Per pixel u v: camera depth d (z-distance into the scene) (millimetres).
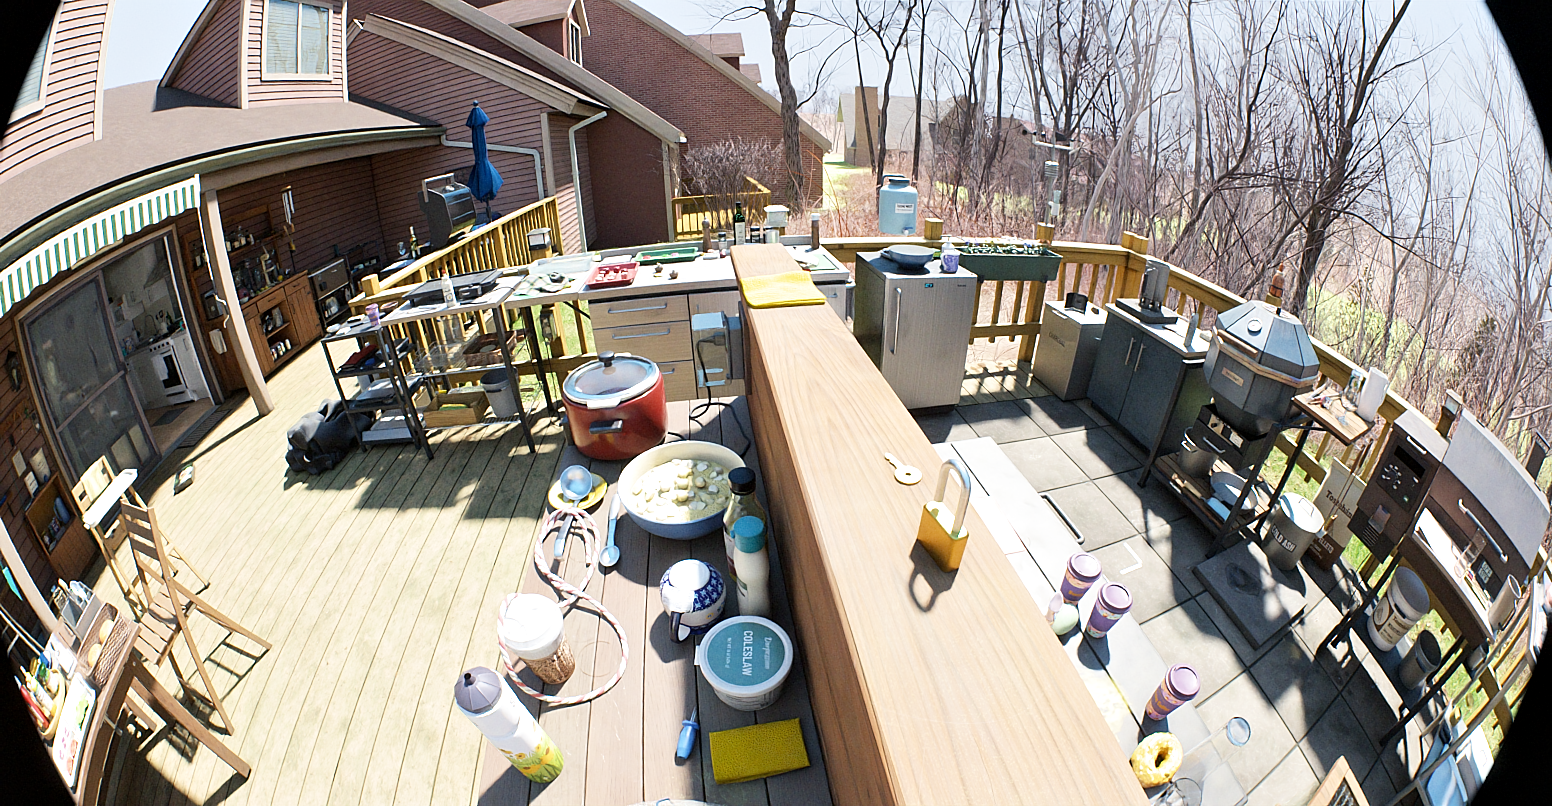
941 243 2909
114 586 909
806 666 614
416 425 2389
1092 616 837
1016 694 222
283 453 2478
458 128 6243
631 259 2589
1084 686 217
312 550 1753
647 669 633
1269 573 1410
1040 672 232
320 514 1994
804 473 411
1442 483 495
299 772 801
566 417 1081
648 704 582
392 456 2519
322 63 3987
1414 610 544
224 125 2261
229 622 1000
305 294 4303
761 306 769
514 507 2183
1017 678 231
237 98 2649
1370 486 875
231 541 1653
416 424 2386
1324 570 1324
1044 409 2859
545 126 6532
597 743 522
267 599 1411
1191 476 1918
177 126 1702
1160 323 2273
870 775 299
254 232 3631
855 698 255
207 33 1964
